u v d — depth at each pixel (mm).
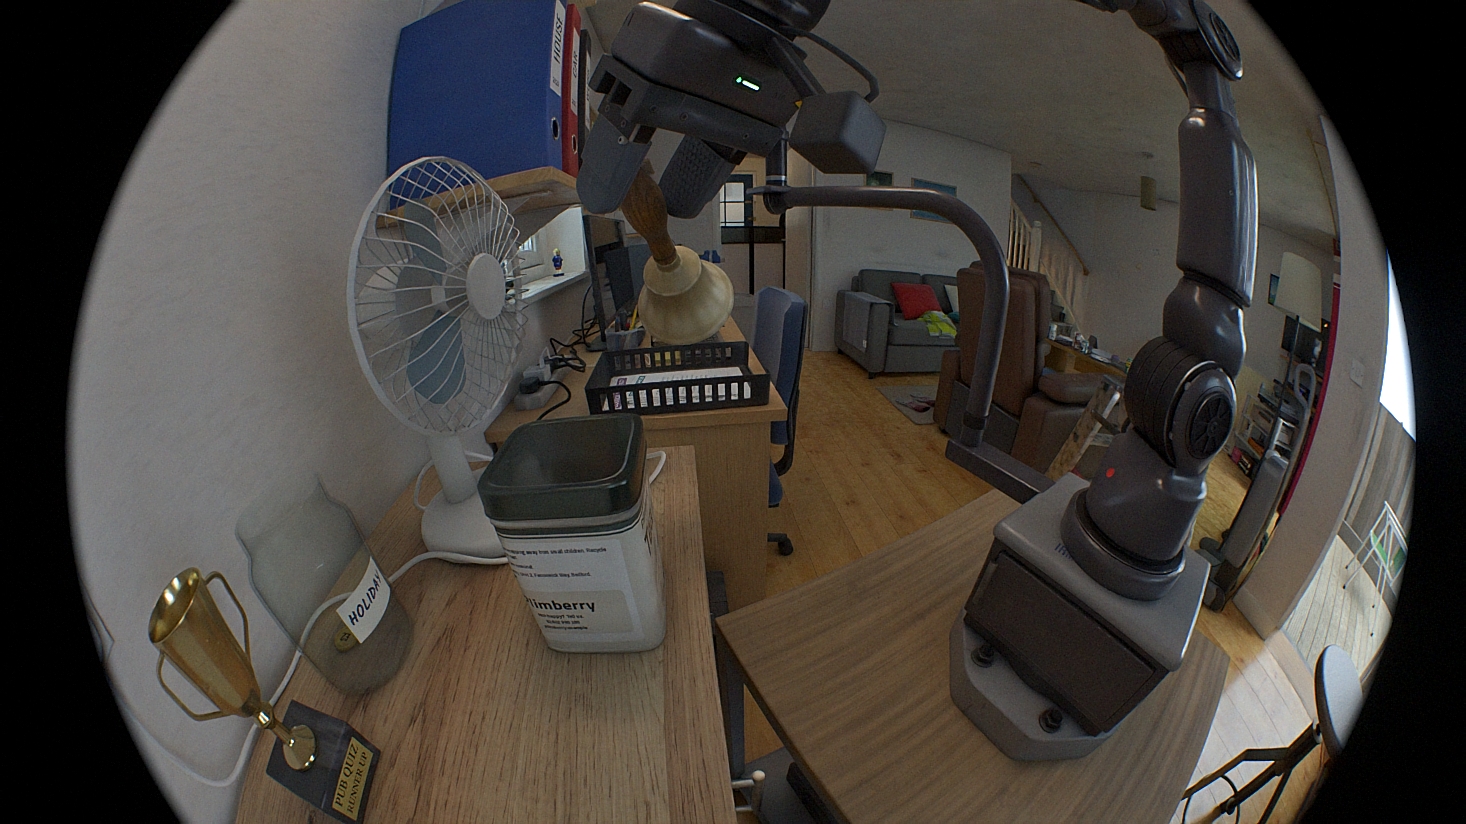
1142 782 174
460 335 640
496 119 352
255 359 196
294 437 258
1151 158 1555
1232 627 745
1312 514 436
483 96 332
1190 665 260
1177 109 773
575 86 447
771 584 1366
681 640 280
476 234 472
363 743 143
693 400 818
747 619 444
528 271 1349
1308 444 889
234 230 129
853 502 1767
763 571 1002
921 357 3099
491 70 315
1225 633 744
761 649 407
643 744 206
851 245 3431
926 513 1675
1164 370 181
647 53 119
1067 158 2546
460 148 361
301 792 78
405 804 131
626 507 215
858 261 3508
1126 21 433
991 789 237
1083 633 231
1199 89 69
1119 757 212
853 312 3179
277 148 144
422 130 333
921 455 2112
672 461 505
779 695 357
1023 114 1930
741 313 3034
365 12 146
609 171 169
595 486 203
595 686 241
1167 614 184
